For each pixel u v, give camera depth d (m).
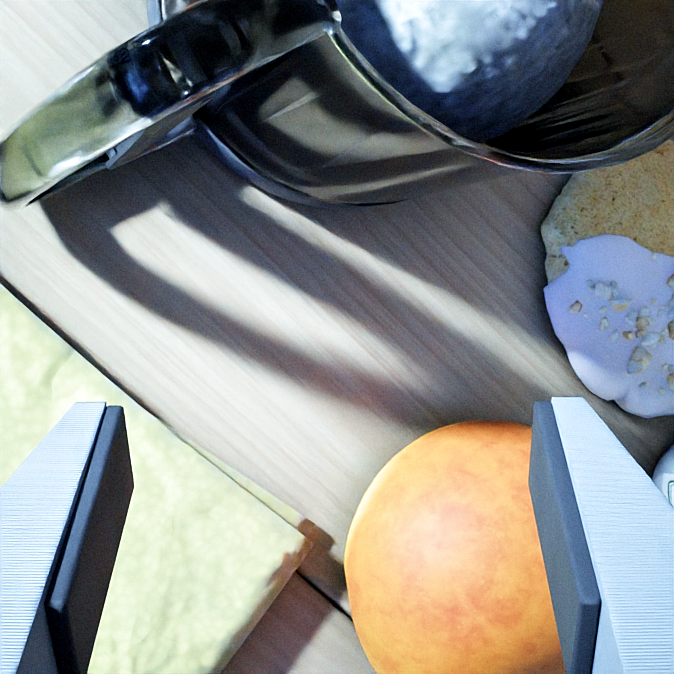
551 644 0.279
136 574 0.271
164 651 0.273
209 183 0.292
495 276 0.324
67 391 0.266
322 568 0.302
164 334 0.287
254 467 0.295
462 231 0.320
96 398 0.268
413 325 0.313
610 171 0.328
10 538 0.111
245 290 0.295
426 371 0.315
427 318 0.315
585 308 0.321
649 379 0.329
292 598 0.298
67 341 0.277
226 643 0.279
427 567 0.274
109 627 0.268
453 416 0.317
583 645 0.106
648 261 0.327
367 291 0.308
